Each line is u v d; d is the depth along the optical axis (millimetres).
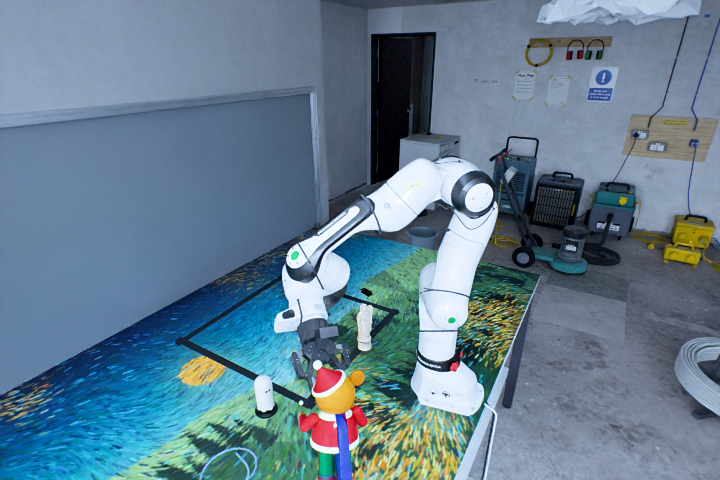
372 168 6193
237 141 1864
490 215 1022
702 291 3405
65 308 1381
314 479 1013
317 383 865
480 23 4728
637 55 4106
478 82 4968
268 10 3335
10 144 1161
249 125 1905
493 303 1735
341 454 834
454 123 5297
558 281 3563
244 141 1900
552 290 3426
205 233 1819
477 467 1951
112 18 2375
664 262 3887
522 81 4718
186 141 1640
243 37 3183
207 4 2865
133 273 1565
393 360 1411
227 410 1213
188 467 1044
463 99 5131
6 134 1149
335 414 872
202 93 2982
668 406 2287
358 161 5974
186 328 1582
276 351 1456
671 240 4275
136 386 1303
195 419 1183
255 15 3235
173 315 1662
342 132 5470
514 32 4585
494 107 4976
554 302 3258
